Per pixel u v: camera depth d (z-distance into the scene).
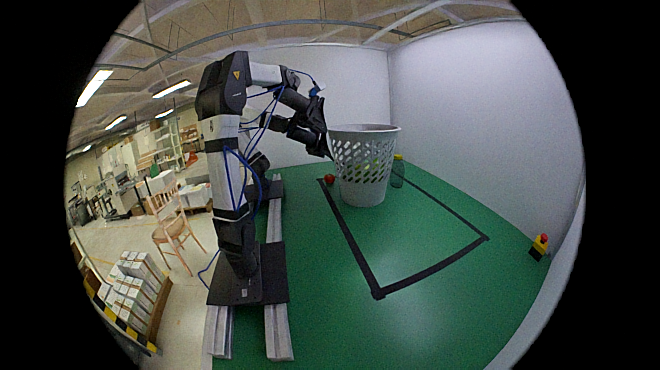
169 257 1.446
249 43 2.733
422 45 0.700
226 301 0.284
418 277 0.363
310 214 0.673
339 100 1.129
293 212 0.693
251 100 1.003
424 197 0.714
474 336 0.167
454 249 0.416
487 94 0.449
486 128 0.512
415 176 0.933
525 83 0.238
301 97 0.518
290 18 2.026
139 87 2.162
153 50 1.112
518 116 0.330
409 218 0.592
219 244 0.329
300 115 0.572
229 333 0.235
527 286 0.183
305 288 0.376
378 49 0.998
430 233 0.502
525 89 0.250
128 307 0.441
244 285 0.320
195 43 1.258
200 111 0.252
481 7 0.679
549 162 0.224
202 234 1.906
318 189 0.868
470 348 0.147
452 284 0.314
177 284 1.134
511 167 0.419
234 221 0.300
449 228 0.505
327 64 1.009
